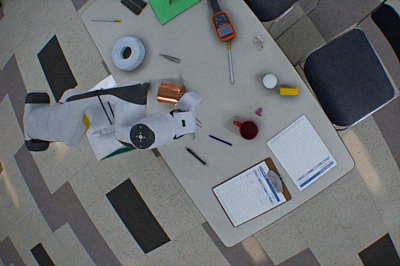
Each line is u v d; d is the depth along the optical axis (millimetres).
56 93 2317
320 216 2050
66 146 2332
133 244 2294
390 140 1935
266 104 1325
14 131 2441
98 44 1430
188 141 1389
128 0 1381
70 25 2256
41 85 2343
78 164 2322
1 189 2547
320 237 2059
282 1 1560
